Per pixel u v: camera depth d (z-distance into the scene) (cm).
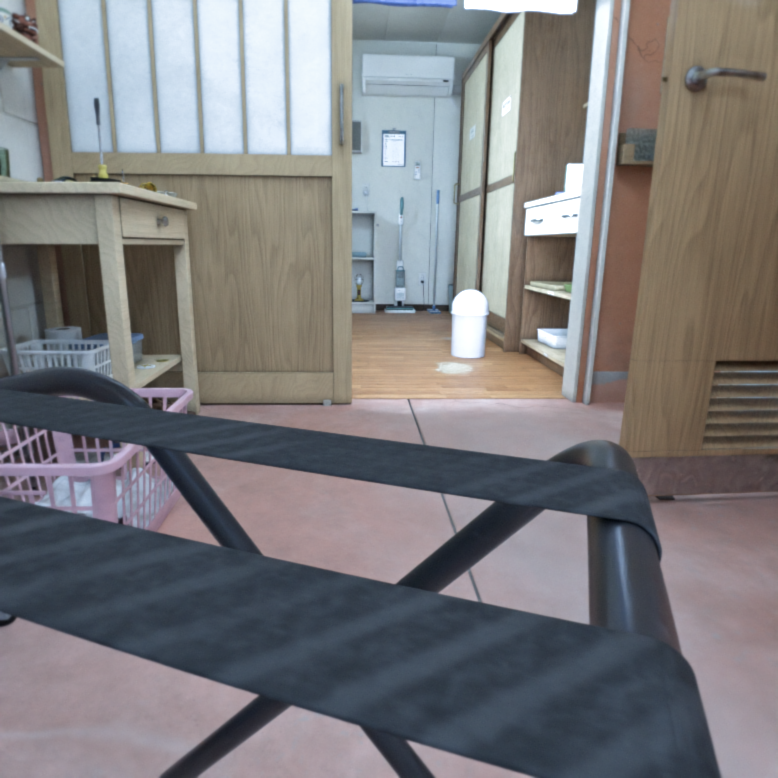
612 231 207.6
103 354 161.0
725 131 113.9
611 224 206.9
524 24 286.4
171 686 76.9
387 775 64.3
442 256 524.9
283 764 65.5
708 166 115.4
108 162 188.9
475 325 304.9
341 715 10.4
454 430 187.9
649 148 196.2
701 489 135.0
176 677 78.6
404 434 183.2
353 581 14.7
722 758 66.5
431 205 513.0
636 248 209.7
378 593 14.2
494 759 9.5
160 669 80.0
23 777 62.6
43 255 183.5
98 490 89.9
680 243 119.1
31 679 77.3
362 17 426.5
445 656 12.0
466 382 254.7
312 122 190.5
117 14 178.8
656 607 14.1
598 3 196.9
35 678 77.5
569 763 9.5
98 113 169.4
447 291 533.5
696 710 11.0
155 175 191.8
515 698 10.9
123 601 13.6
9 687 75.7
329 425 191.2
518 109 298.4
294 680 11.3
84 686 76.4
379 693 11.0
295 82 187.0
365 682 11.2
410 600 13.9
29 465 86.9
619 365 221.1
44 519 17.6
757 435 135.3
